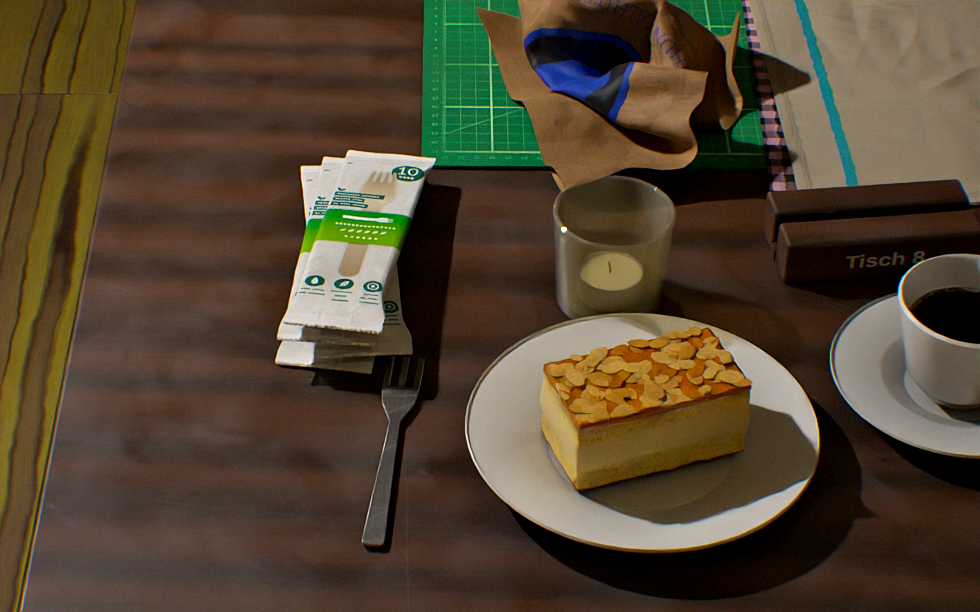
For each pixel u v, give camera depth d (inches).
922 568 46.62
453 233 55.02
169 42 61.29
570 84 58.72
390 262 51.98
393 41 61.50
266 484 48.22
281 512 47.58
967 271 50.42
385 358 51.42
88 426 49.53
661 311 52.86
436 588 45.98
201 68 60.35
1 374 95.08
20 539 87.71
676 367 47.91
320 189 55.11
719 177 56.95
